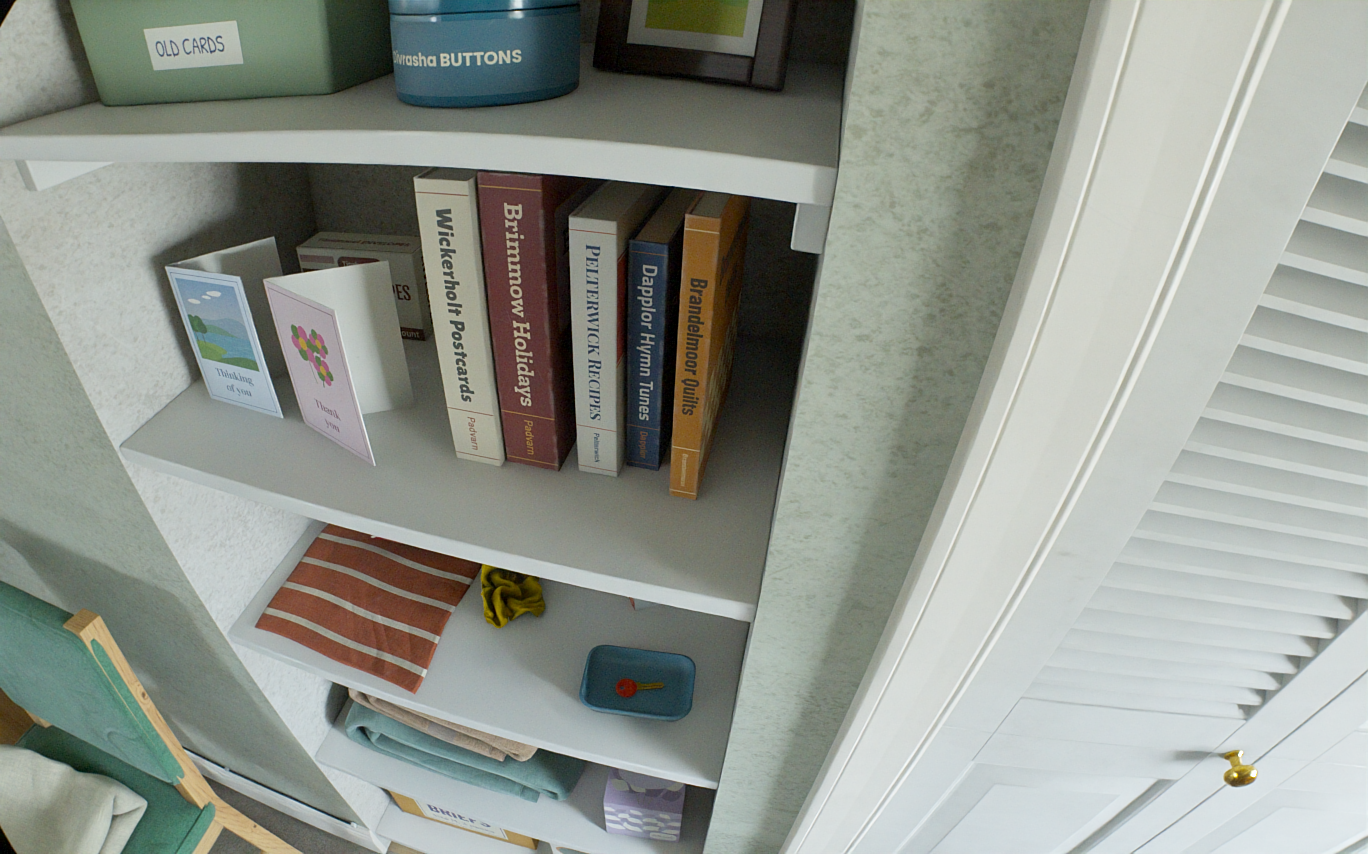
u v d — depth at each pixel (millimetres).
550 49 378
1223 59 223
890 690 503
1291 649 461
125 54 419
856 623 486
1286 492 379
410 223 818
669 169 322
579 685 784
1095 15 229
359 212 821
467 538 534
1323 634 445
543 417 571
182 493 680
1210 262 307
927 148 288
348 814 1164
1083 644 499
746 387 732
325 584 859
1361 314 304
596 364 537
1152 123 245
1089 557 441
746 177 318
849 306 343
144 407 608
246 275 615
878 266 327
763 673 545
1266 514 396
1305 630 446
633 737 735
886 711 523
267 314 650
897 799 699
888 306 338
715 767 712
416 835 1224
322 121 358
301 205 803
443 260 488
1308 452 365
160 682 1002
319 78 419
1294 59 242
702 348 498
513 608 845
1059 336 312
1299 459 365
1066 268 290
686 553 540
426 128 337
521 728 731
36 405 570
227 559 770
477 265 490
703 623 871
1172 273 284
